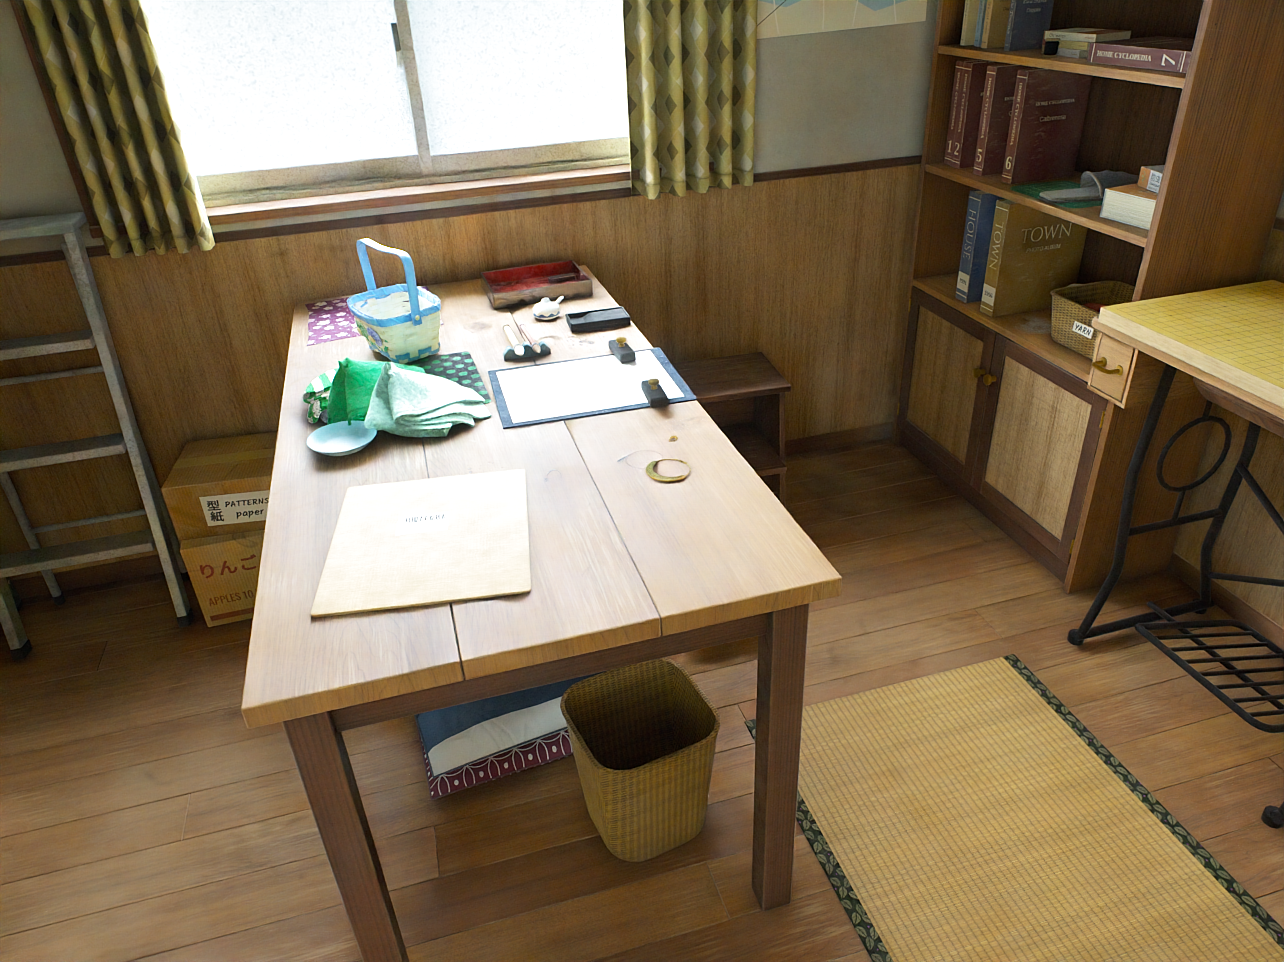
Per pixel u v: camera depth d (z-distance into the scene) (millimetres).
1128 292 2226
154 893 1653
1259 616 2101
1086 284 2246
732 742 1906
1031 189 2228
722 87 2272
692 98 2286
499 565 1240
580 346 1931
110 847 1745
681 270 2542
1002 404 2408
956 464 2661
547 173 2363
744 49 2258
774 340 2733
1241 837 1654
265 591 1220
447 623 1143
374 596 1191
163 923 1600
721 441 1532
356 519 1360
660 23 2198
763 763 1403
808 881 1615
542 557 1260
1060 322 2205
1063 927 1515
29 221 2000
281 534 1341
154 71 1903
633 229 2446
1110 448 2073
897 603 2279
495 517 1346
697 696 1661
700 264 2549
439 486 1434
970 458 2586
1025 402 2315
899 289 2770
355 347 1985
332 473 1496
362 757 1915
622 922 1563
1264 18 1653
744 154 2381
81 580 2485
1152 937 1494
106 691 2127
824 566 1212
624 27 2188
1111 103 2236
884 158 2553
